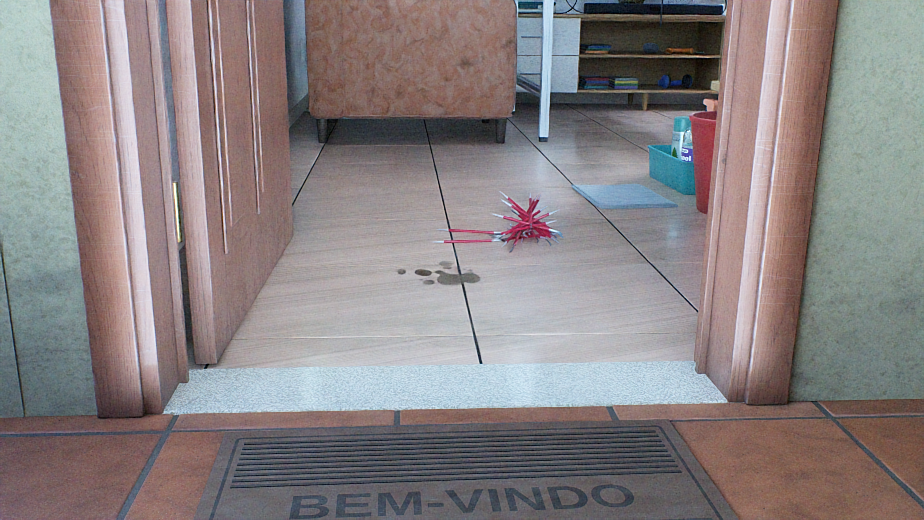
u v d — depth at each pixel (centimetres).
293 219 231.7
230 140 140.8
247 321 156.5
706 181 239.4
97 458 109.0
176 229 124.2
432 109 355.0
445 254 200.4
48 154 109.8
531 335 151.3
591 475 105.3
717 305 129.9
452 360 140.3
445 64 349.6
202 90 126.7
